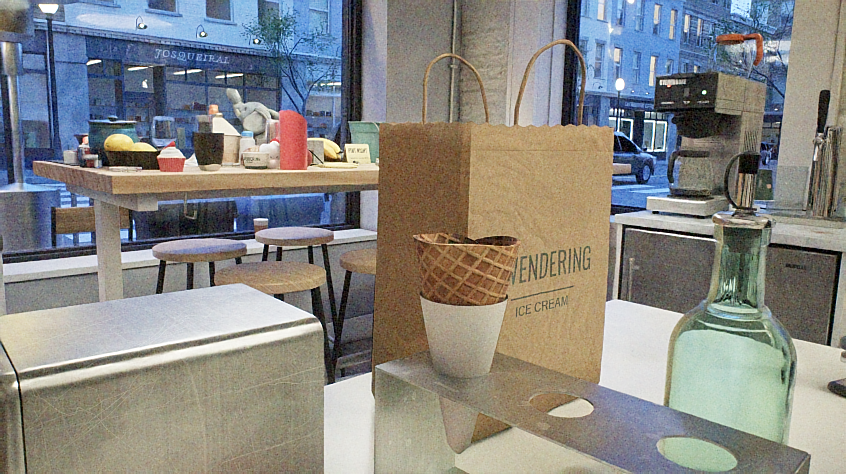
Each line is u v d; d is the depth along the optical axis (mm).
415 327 524
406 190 521
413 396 431
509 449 504
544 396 557
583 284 575
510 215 497
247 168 1815
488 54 3746
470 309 371
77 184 1650
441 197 484
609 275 3270
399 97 3608
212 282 2483
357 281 3566
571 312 568
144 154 1656
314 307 2901
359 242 3541
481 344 381
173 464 351
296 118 1799
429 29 3699
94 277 2610
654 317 896
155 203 1576
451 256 363
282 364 388
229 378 366
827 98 1989
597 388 375
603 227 586
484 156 469
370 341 3601
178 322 389
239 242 2398
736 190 2235
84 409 317
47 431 308
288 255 3235
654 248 2100
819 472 480
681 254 2034
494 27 3682
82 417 317
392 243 538
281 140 1818
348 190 2361
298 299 3310
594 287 589
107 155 1627
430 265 374
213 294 458
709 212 2100
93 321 387
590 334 593
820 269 1747
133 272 2715
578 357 584
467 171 461
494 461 484
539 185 516
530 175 507
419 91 3706
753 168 400
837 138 2048
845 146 2461
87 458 321
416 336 524
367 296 3630
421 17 3646
